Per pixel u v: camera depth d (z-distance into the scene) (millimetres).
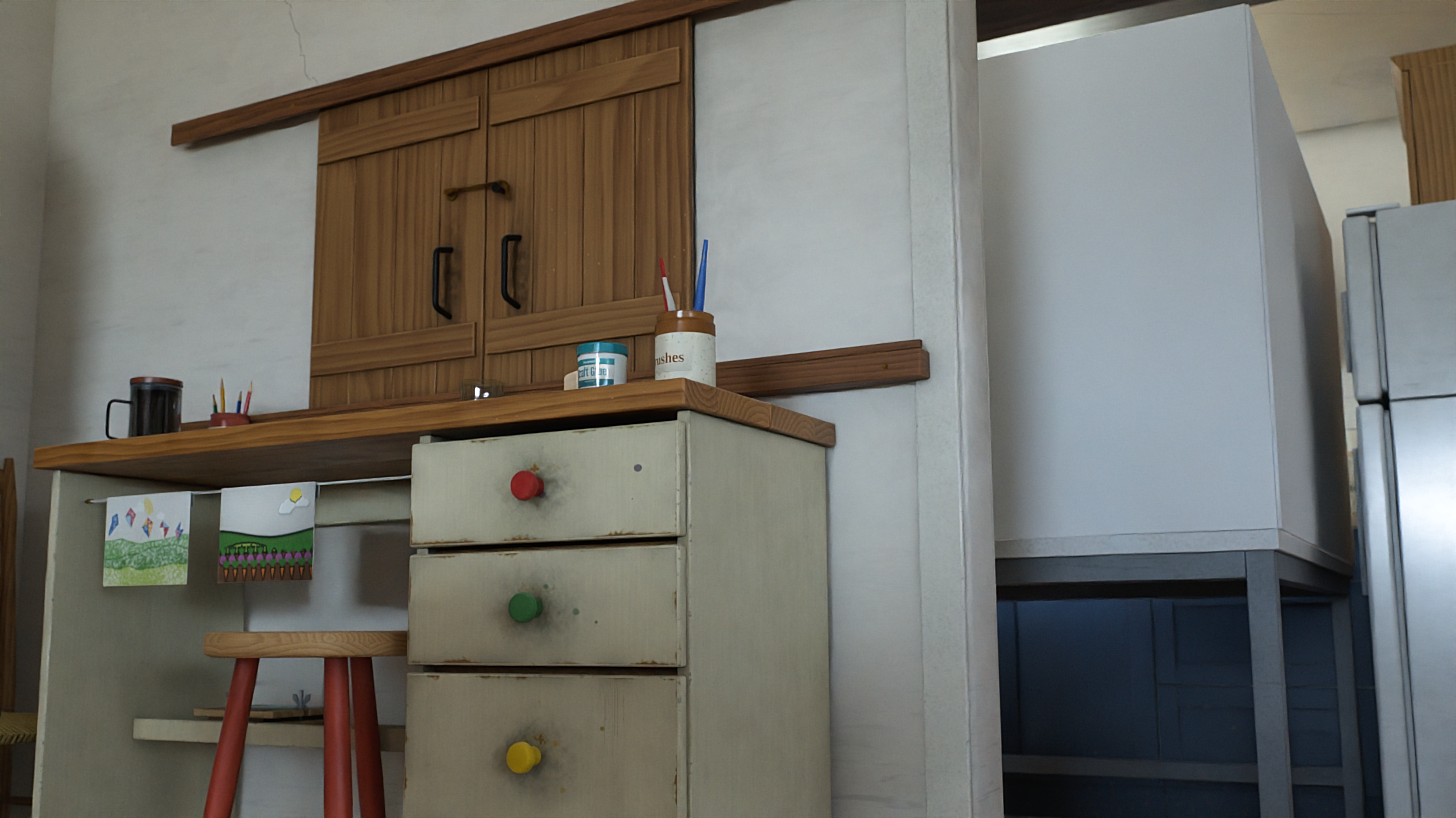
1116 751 4154
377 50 2613
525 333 2306
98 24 3048
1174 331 2380
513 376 2320
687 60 2225
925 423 1964
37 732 2214
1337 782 3627
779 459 1893
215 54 2842
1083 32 3542
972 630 1917
